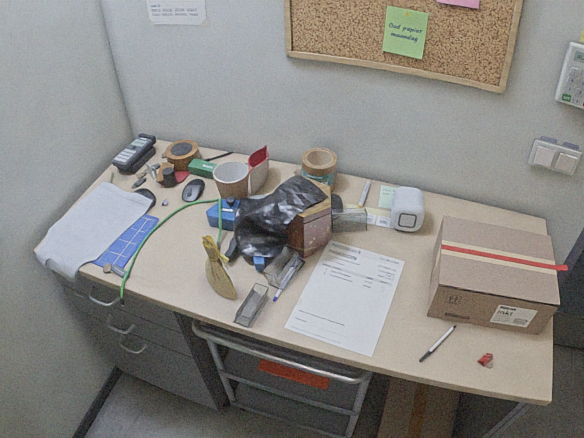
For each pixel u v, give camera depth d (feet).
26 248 3.888
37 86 3.561
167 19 3.943
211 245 3.213
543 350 2.884
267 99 4.241
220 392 5.185
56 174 4.124
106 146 4.819
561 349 5.864
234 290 3.424
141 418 5.468
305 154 4.207
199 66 4.230
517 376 2.759
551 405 5.204
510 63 3.065
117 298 3.840
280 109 4.271
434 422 4.623
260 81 4.122
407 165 4.191
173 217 4.109
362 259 3.659
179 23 3.937
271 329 3.200
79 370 5.023
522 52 2.996
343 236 3.861
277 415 5.059
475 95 3.431
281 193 3.526
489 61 3.147
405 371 2.892
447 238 3.229
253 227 3.635
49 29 3.473
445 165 4.026
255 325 3.229
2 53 3.039
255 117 4.444
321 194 3.508
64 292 4.577
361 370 3.280
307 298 3.393
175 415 5.525
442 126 3.760
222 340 3.511
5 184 3.468
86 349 5.127
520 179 3.792
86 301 4.310
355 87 3.819
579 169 3.442
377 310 3.282
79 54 3.979
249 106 4.373
